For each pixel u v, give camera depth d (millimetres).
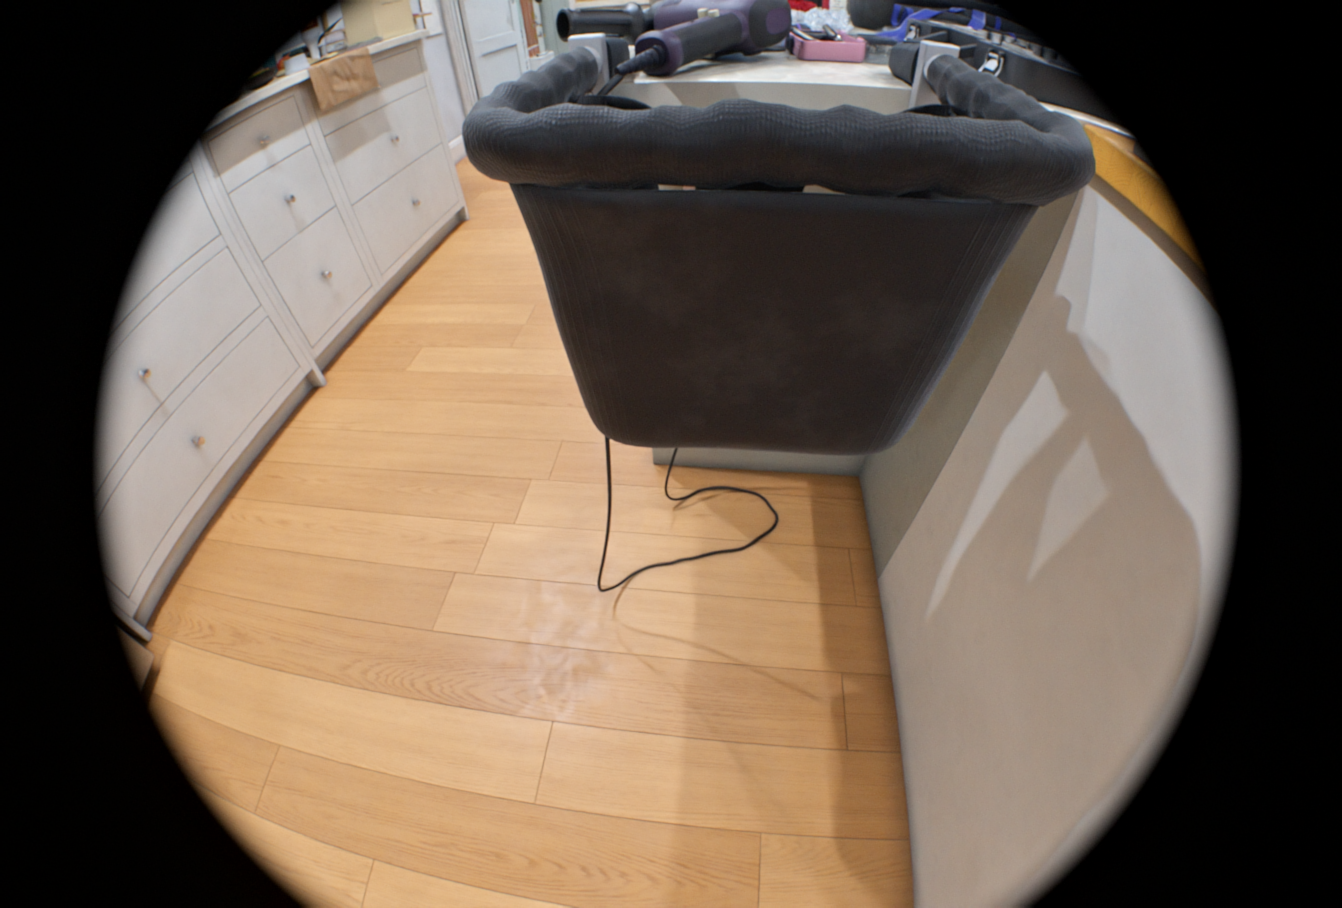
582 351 341
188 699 928
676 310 300
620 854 770
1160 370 358
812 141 205
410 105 1936
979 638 638
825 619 1036
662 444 406
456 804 823
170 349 1068
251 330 1323
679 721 914
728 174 224
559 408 1513
